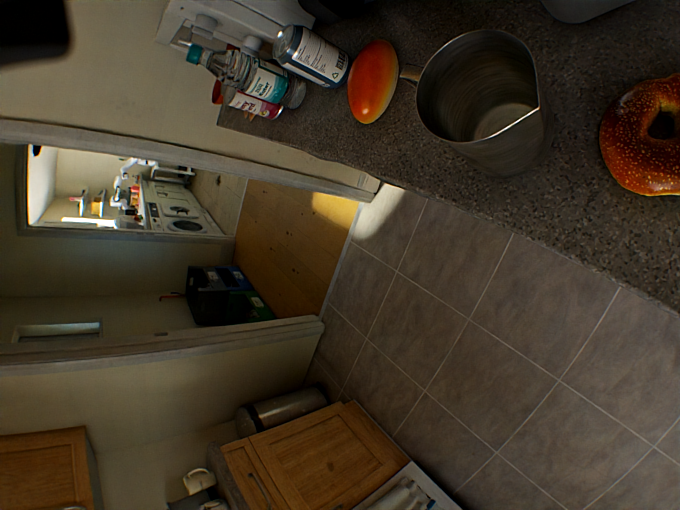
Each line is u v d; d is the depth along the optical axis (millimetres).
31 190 2338
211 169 941
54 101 525
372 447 1241
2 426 680
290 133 508
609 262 174
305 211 1998
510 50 154
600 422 718
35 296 1761
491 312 1062
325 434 1246
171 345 1169
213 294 2295
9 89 423
